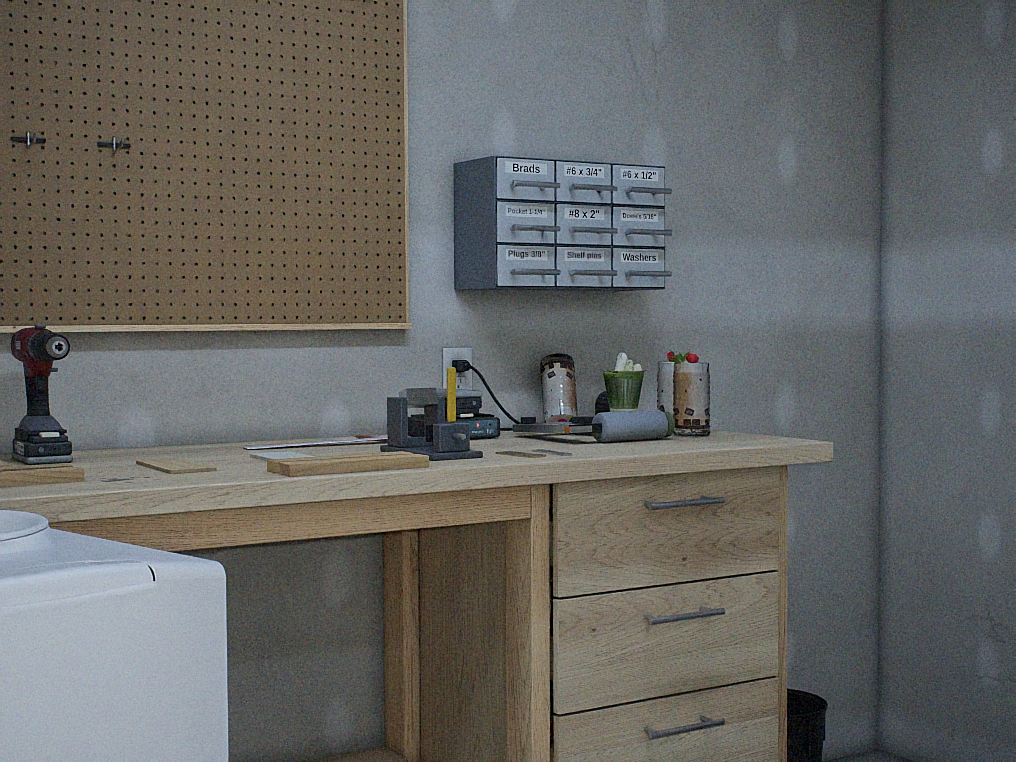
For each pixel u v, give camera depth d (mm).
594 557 2449
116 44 2557
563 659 2423
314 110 2763
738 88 3355
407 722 2848
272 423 2770
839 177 3536
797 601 3514
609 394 2960
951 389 3435
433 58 2926
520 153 3045
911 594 3564
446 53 2941
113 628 961
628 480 2482
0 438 2502
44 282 2506
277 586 2788
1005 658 3319
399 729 2861
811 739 3076
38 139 2487
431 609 2807
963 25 3373
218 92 2660
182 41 2620
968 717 3419
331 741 2861
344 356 2845
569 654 2429
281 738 2804
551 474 2337
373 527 2247
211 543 2107
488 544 2605
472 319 2997
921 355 3514
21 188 2480
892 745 3634
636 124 3203
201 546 2099
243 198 2693
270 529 2155
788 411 3476
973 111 3354
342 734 2874
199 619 1031
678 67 3259
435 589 2790
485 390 3021
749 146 3379
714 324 3343
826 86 3502
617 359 3007
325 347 2823
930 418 3495
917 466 3535
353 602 2876
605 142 3160
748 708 2647
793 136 3451
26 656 914
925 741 3538
